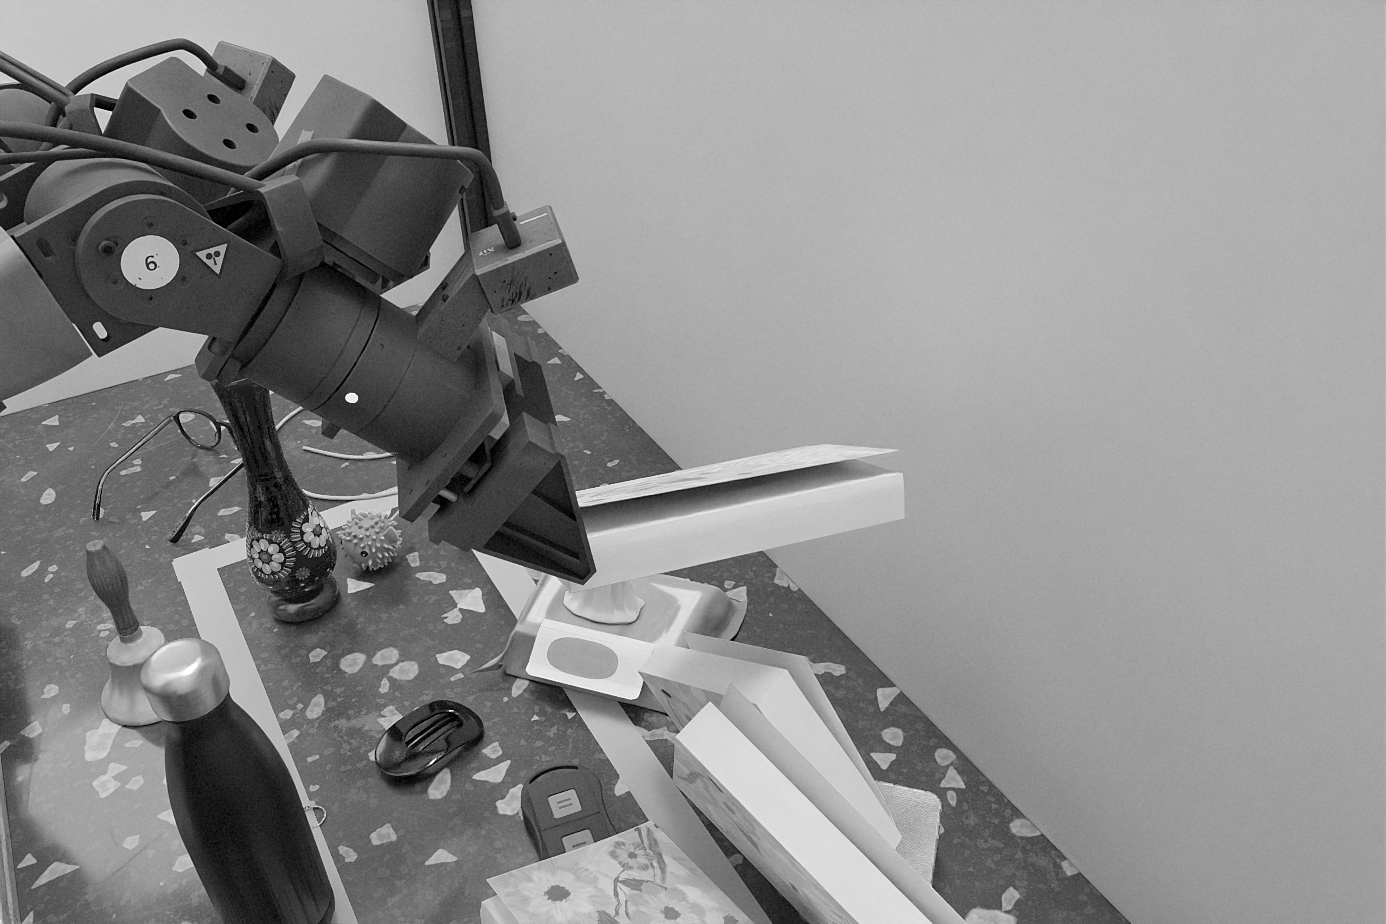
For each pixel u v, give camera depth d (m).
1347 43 0.462
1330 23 0.466
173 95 0.565
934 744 0.901
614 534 0.596
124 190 0.410
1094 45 0.571
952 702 0.883
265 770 0.676
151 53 0.585
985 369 0.723
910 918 0.609
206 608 1.042
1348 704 0.564
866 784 0.679
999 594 0.786
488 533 0.531
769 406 0.989
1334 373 0.514
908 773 0.879
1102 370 0.636
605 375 1.309
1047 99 0.609
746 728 0.686
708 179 0.955
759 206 0.898
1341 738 0.574
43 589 1.068
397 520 1.094
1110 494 0.662
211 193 0.574
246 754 0.662
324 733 0.922
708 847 0.829
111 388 1.351
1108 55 0.566
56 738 0.922
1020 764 0.829
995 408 0.727
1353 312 0.497
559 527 0.567
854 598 0.966
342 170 0.467
